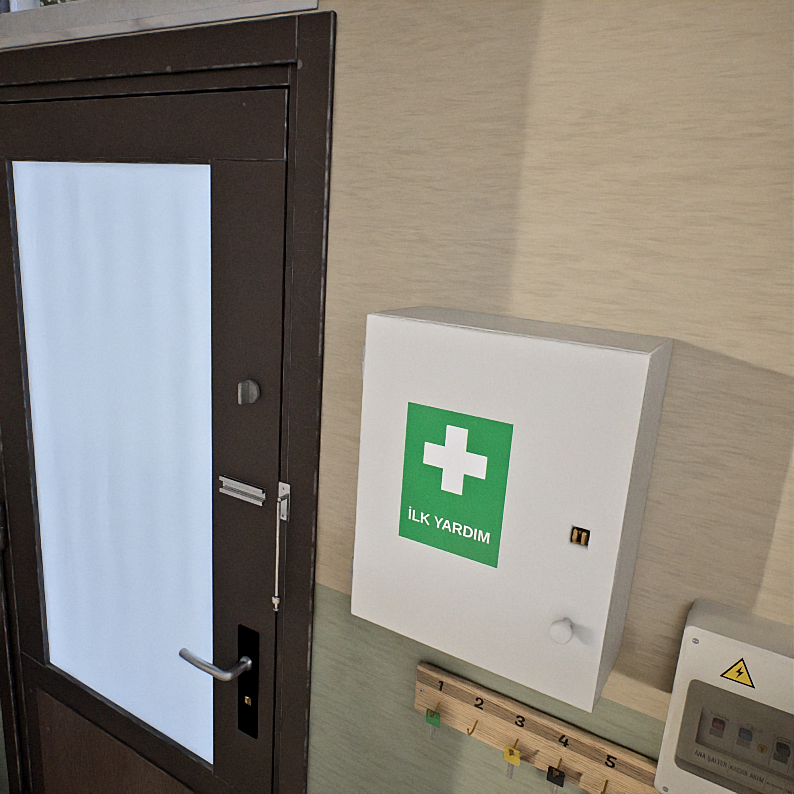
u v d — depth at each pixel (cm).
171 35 101.8
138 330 122.9
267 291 103.3
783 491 70.7
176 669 136.1
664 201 71.6
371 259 92.0
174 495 126.3
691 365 73.2
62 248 130.2
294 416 103.0
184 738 139.1
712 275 70.5
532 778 93.8
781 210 66.2
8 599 164.9
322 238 94.1
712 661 70.1
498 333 68.7
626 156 72.7
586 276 77.3
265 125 97.7
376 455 79.4
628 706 84.3
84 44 112.1
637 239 73.7
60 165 125.9
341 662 109.0
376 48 85.8
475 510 73.7
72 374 136.1
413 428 76.0
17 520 155.6
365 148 89.3
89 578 146.7
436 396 73.7
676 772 74.5
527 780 94.3
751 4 64.4
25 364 143.4
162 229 114.8
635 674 83.1
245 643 120.5
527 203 79.3
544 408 67.4
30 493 150.4
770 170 66.1
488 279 83.6
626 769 83.9
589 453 65.8
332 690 111.3
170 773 141.7
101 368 130.8
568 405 66.1
